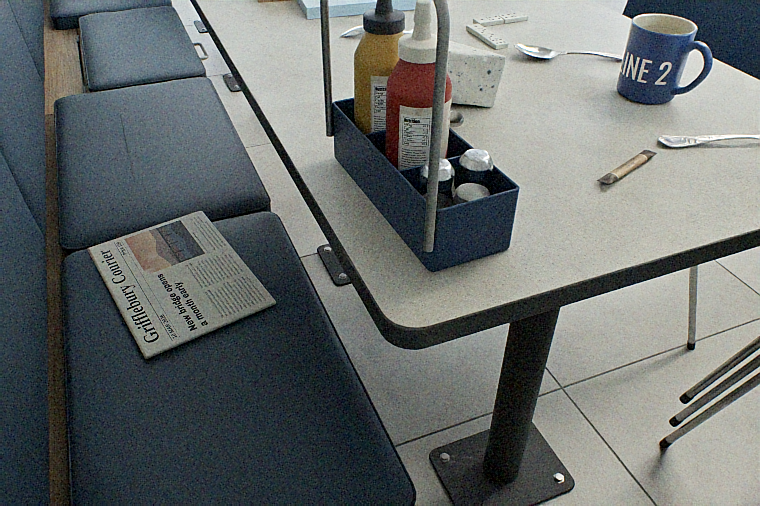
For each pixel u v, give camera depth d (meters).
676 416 1.253
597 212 0.669
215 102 1.520
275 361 0.887
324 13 0.644
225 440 0.785
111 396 0.837
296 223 1.909
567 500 1.219
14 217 0.879
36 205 1.038
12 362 0.694
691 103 0.873
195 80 1.615
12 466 0.603
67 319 0.955
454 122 0.816
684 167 0.742
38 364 0.782
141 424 0.803
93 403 0.830
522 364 1.026
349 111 0.725
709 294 1.676
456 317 0.546
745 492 1.234
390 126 0.617
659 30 0.877
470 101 0.845
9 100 1.073
